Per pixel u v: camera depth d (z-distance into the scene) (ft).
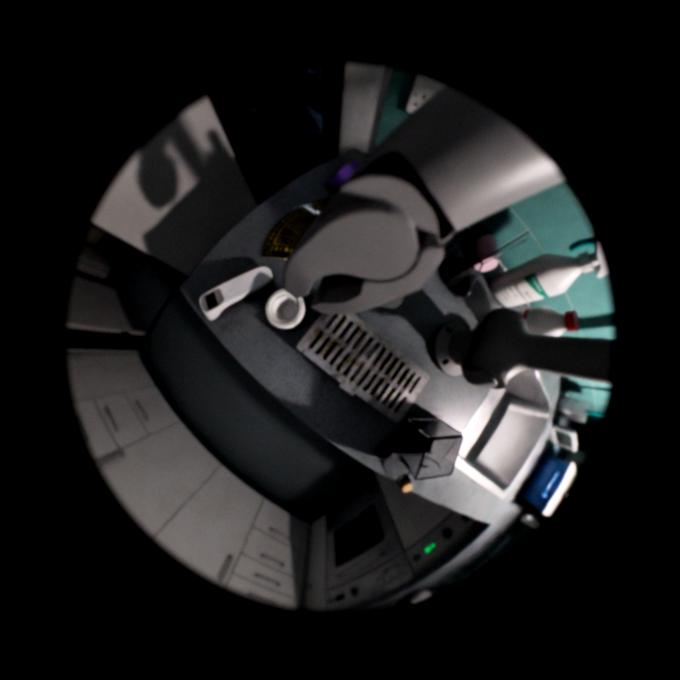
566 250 0.484
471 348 0.727
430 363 0.929
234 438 3.576
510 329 0.512
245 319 0.882
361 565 1.420
